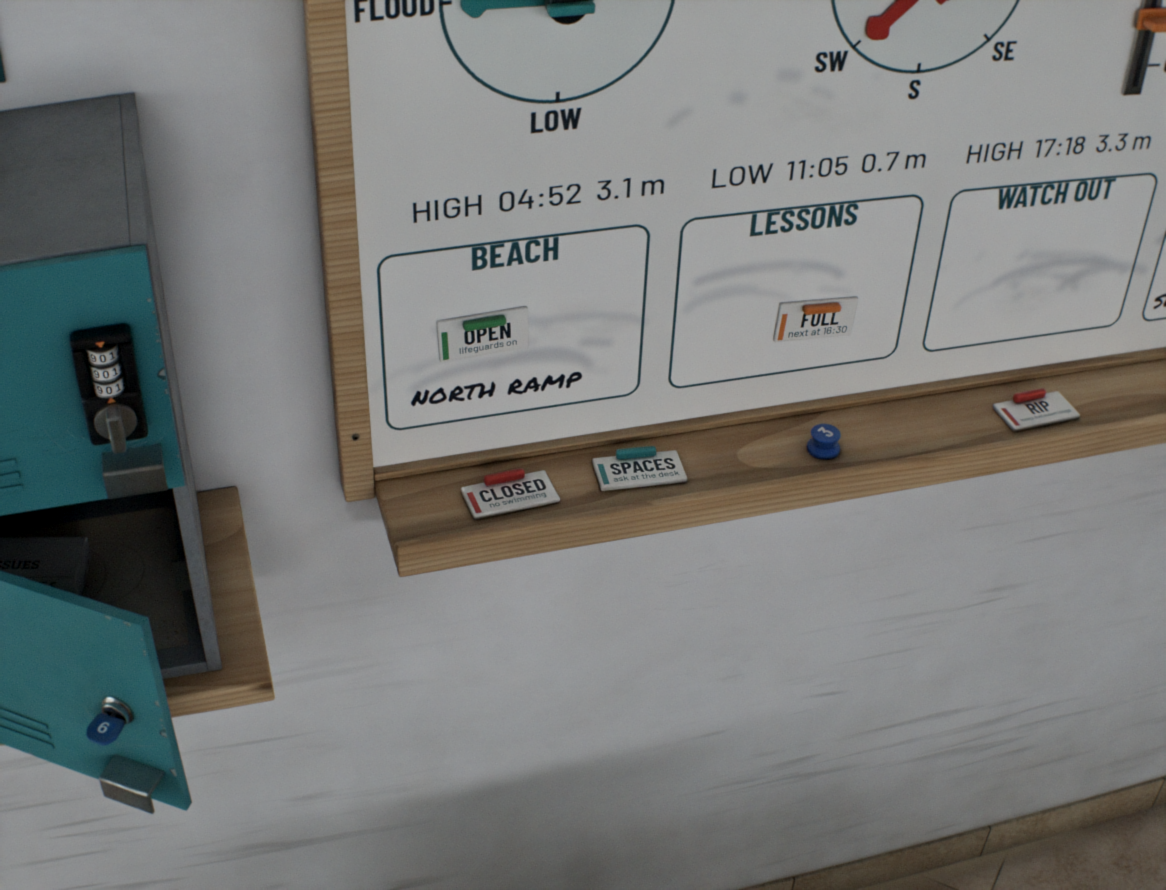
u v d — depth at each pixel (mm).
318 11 1127
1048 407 1556
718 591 1726
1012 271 1513
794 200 1382
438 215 1288
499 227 1313
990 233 1472
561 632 1696
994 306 1537
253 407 1385
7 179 1044
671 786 1944
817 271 1443
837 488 1457
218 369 1348
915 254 1463
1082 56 1364
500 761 1813
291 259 1298
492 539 1372
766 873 2151
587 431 1491
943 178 1412
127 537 1353
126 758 1113
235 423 1391
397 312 1340
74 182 1040
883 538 1750
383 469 1443
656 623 1731
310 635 1591
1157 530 1899
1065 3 1320
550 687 1751
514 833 1916
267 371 1364
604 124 1276
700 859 2077
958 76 1342
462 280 1338
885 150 1373
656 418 1505
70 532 1355
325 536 1509
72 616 1022
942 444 1512
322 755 1718
